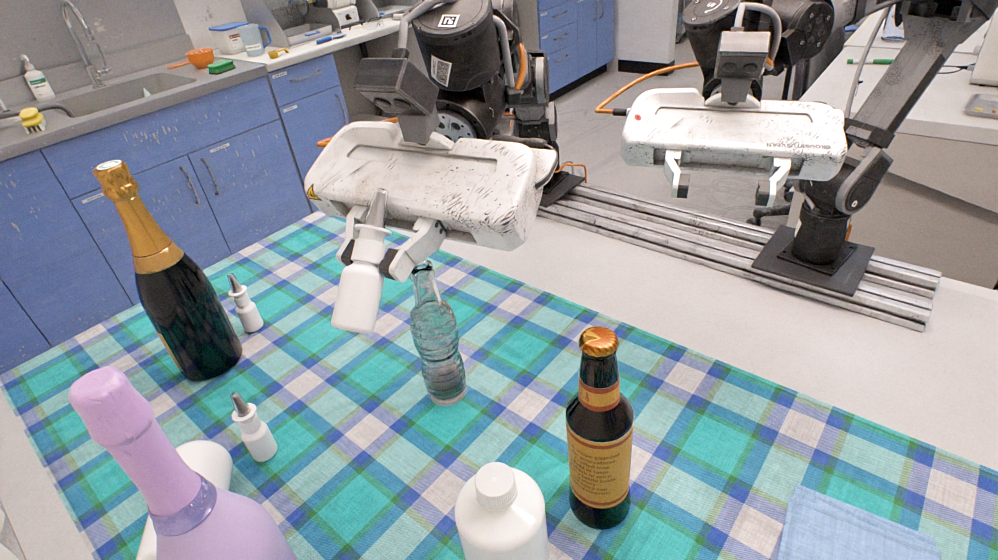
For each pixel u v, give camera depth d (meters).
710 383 0.684
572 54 4.240
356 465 0.635
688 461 0.596
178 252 0.708
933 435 0.592
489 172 0.387
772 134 0.505
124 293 2.168
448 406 0.696
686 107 0.548
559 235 1.012
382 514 0.580
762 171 0.520
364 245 0.382
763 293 0.818
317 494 0.608
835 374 0.676
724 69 0.501
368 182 0.421
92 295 2.079
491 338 0.794
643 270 0.896
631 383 0.697
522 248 0.988
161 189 2.167
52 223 1.913
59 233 1.938
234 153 2.358
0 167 1.759
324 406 0.717
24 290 1.904
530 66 0.727
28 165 1.814
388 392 0.726
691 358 0.722
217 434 0.695
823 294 0.783
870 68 1.695
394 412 0.696
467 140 0.410
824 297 0.782
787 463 0.582
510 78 0.452
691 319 0.786
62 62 2.287
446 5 0.392
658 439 0.623
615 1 4.529
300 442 0.671
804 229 0.783
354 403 0.716
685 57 4.987
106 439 0.324
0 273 1.837
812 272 0.790
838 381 0.667
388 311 0.872
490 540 0.401
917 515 0.521
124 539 0.585
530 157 0.380
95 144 1.948
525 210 0.372
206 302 0.735
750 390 0.668
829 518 0.524
